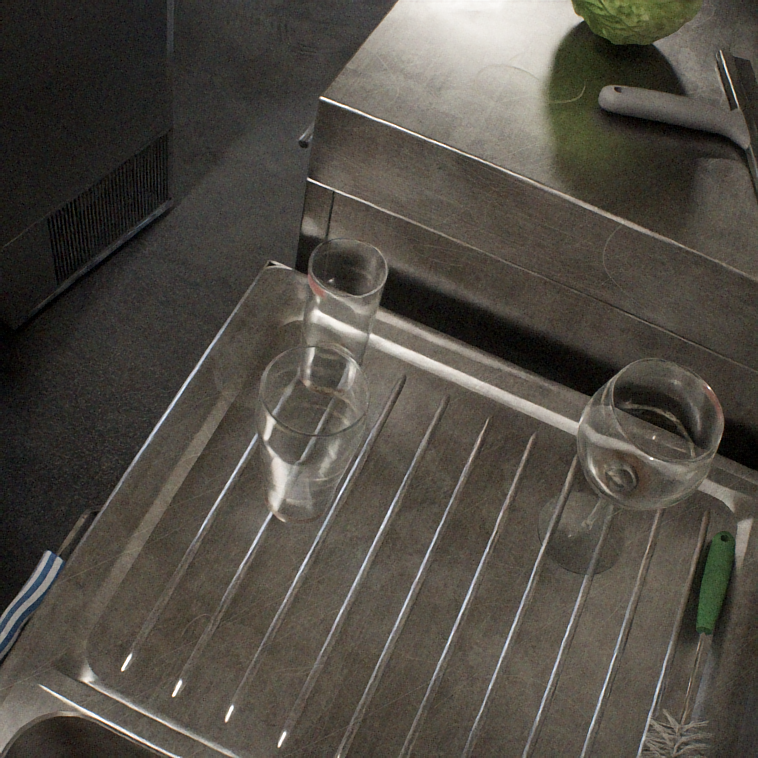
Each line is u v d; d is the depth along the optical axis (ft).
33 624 2.449
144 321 6.686
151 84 6.127
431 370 3.127
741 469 3.069
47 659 2.409
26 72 5.082
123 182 6.517
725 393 3.010
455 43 3.022
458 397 3.089
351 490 2.849
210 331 6.723
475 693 2.561
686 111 2.904
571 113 2.912
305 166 7.757
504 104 2.884
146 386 6.400
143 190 7.203
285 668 2.523
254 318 3.113
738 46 3.305
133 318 6.686
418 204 2.940
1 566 5.552
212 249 7.133
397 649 2.599
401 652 2.596
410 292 3.247
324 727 2.450
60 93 5.429
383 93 2.826
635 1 2.860
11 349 6.394
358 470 2.881
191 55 8.348
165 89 6.290
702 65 3.191
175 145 7.684
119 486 2.712
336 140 2.874
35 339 6.468
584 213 2.715
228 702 2.448
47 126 5.505
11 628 2.641
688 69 3.161
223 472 2.817
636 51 3.167
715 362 2.931
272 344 3.094
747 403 3.002
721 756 2.527
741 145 2.937
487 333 3.249
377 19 9.036
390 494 2.861
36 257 6.156
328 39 8.746
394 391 3.054
